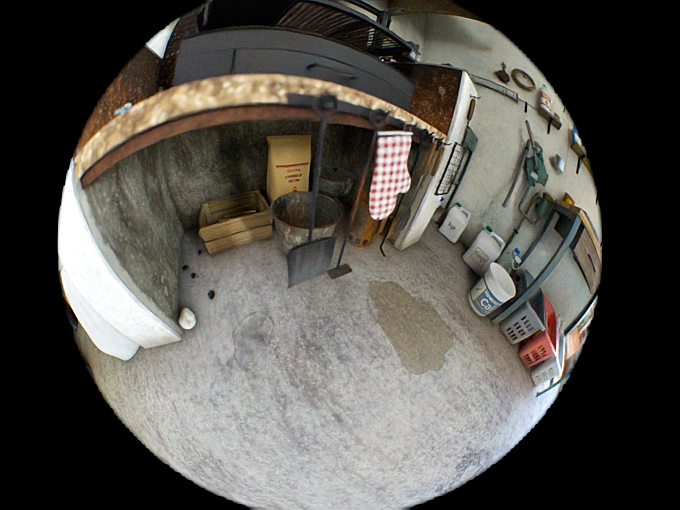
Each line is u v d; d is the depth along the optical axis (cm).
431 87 44.8
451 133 49.6
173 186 62.7
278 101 21.0
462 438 18.1
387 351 53.0
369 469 17.1
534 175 43.6
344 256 87.0
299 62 21.3
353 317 62.6
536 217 54.3
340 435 29.0
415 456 18.6
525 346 39.2
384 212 54.2
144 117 8.5
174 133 15.4
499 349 48.5
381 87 33.8
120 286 16.9
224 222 67.3
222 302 56.9
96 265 9.5
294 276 52.5
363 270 81.7
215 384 33.8
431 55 63.2
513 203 70.7
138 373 19.5
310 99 23.1
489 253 80.8
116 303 16.3
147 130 11.1
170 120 13.3
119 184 18.0
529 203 57.7
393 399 39.0
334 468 18.2
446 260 97.8
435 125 54.0
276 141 72.4
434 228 127.1
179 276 59.3
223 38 8.9
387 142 36.7
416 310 67.6
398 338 57.2
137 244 28.9
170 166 55.2
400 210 88.4
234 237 75.4
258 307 59.2
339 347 53.0
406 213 66.8
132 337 23.2
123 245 21.1
